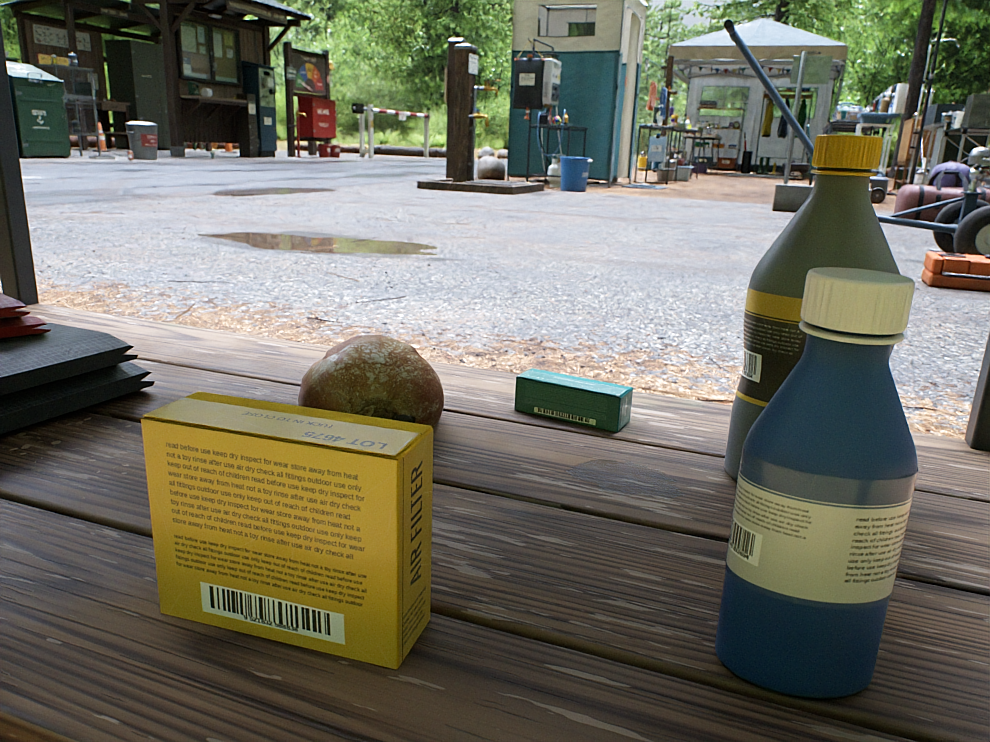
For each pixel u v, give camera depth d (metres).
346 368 0.505
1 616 0.317
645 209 5.333
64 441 0.495
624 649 0.313
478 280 2.294
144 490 0.433
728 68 16.567
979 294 2.424
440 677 0.292
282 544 0.293
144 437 0.300
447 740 0.261
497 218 4.233
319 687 0.284
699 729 0.271
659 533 0.409
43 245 2.606
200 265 2.348
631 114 8.702
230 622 0.313
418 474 0.291
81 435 0.506
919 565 0.388
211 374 0.645
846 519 0.264
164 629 0.313
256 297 1.923
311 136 14.421
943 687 0.298
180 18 11.208
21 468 0.454
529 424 0.566
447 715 0.273
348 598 0.291
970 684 0.301
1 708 0.268
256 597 0.305
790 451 0.266
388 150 19.762
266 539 0.295
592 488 0.460
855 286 0.246
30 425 0.519
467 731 0.266
